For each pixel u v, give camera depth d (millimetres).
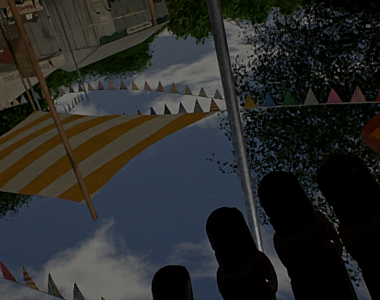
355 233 92
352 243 92
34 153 4508
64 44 11648
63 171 3833
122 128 4784
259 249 1721
